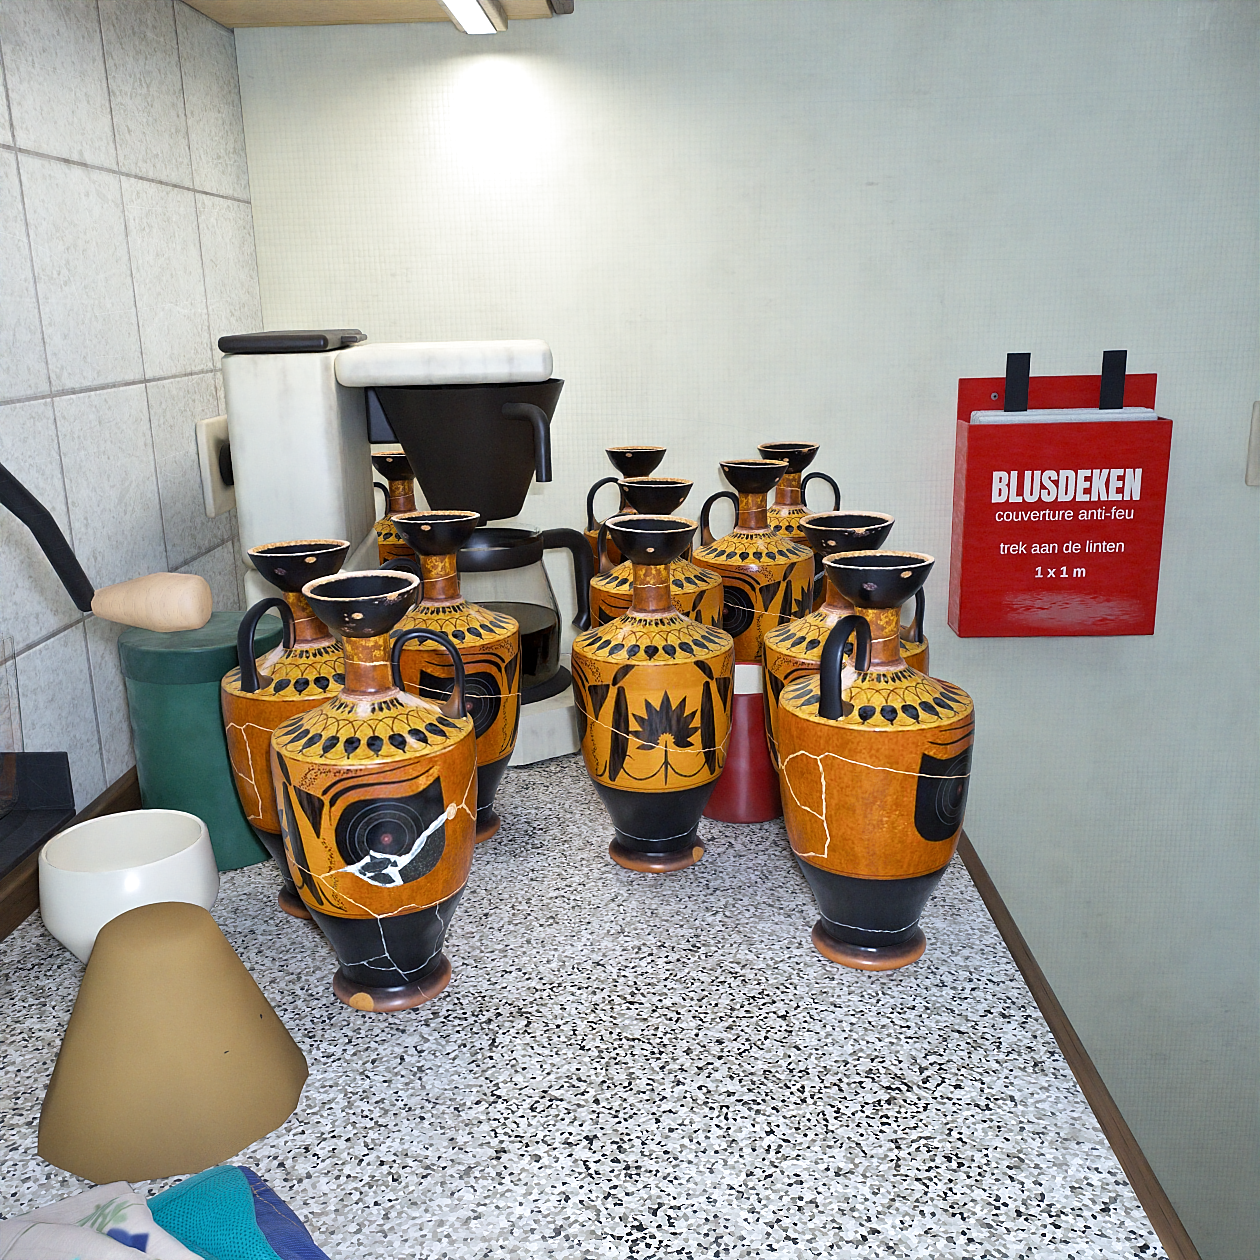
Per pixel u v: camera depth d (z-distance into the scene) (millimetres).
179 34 1048
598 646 765
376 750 598
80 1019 545
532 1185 520
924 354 1231
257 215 1221
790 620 1027
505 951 707
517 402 941
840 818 639
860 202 1197
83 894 665
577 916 745
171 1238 450
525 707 990
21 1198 522
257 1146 549
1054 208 1193
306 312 1243
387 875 609
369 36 1176
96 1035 539
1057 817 1351
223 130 1146
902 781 625
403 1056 611
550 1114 565
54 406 826
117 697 912
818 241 1208
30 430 795
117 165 926
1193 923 1377
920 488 1265
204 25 1105
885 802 629
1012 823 1354
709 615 934
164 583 559
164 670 777
